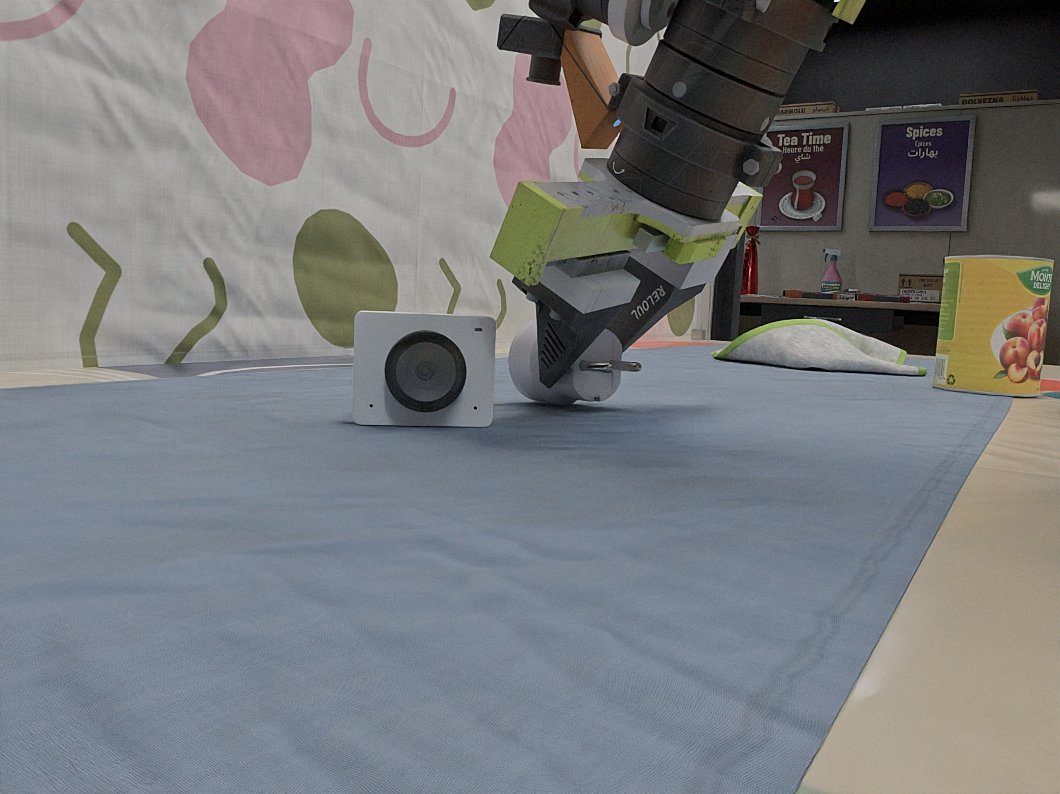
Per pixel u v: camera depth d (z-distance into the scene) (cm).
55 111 47.6
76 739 9.5
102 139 50.2
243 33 57.9
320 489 22.4
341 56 65.8
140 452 26.0
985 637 14.2
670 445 32.0
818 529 20.6
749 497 23.8
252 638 12.7
